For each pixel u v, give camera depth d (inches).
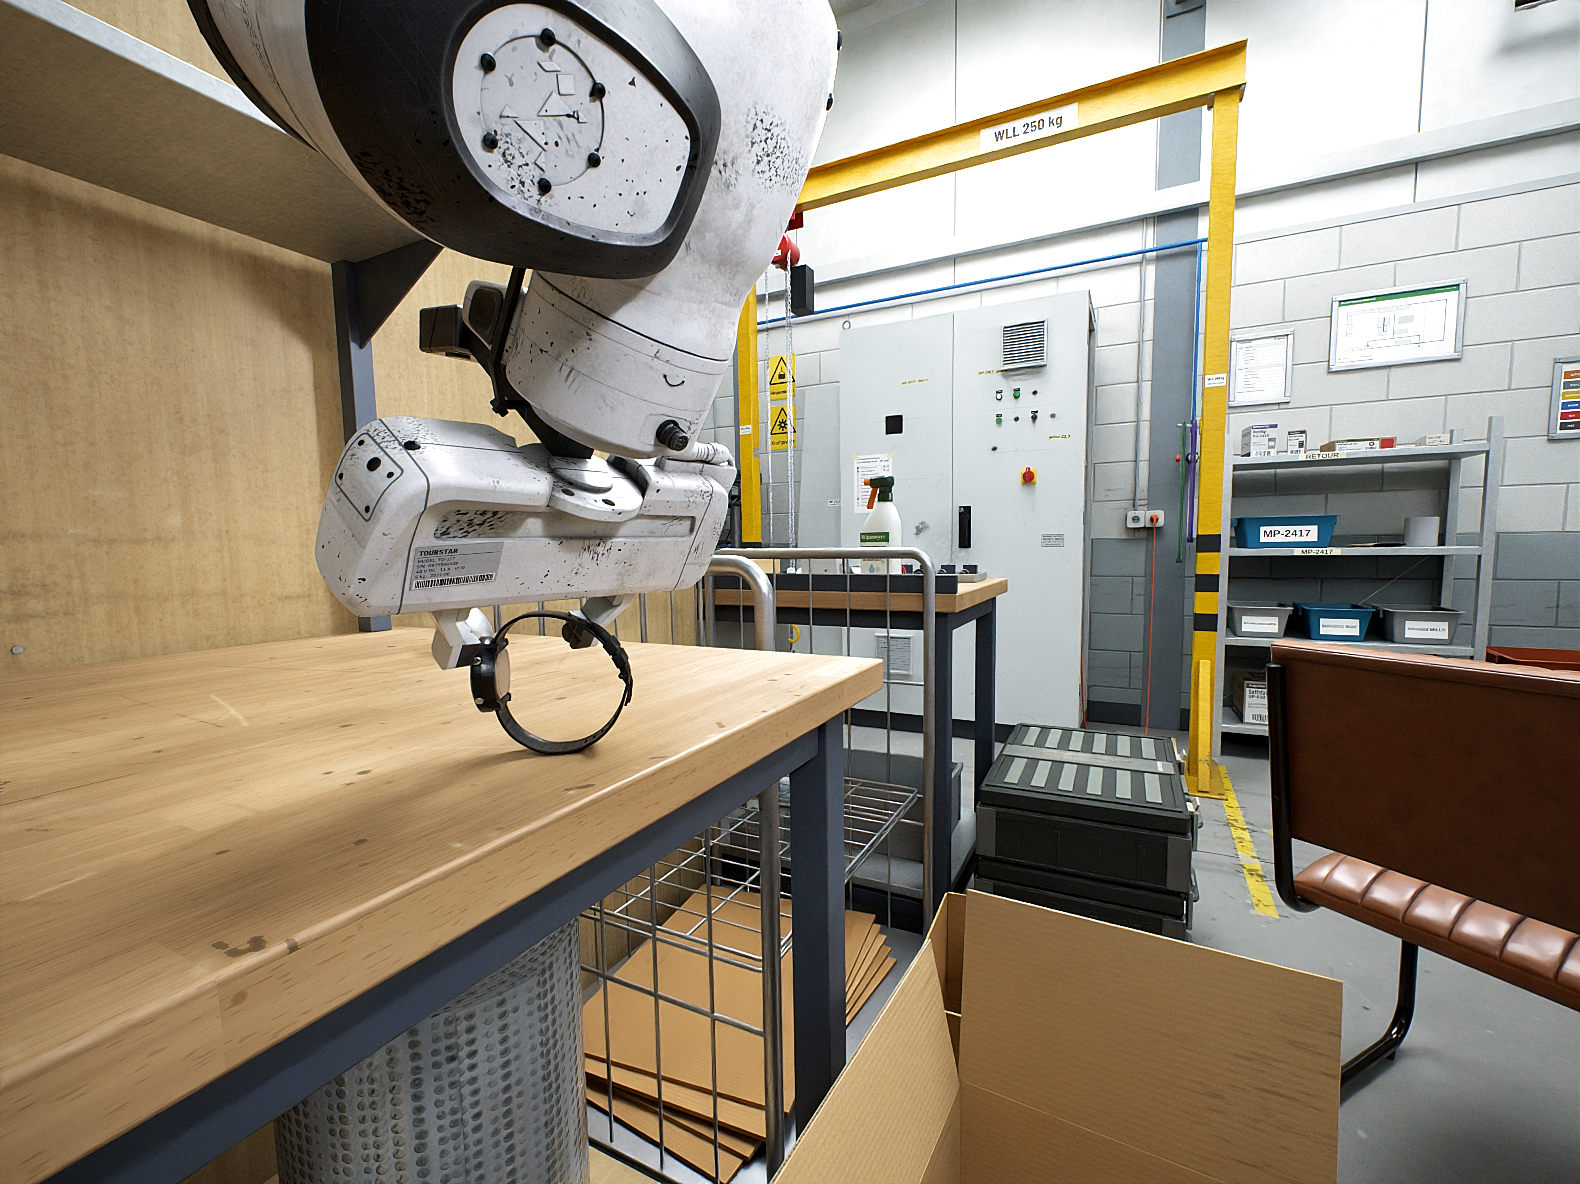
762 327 174.07
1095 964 24.35
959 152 120.40
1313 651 39.23
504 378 13.42
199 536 31.42
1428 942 38.46
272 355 33.84
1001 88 143.48
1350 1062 49.49
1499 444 101.48
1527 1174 42.05
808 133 9.85
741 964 33.60
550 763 14.05
